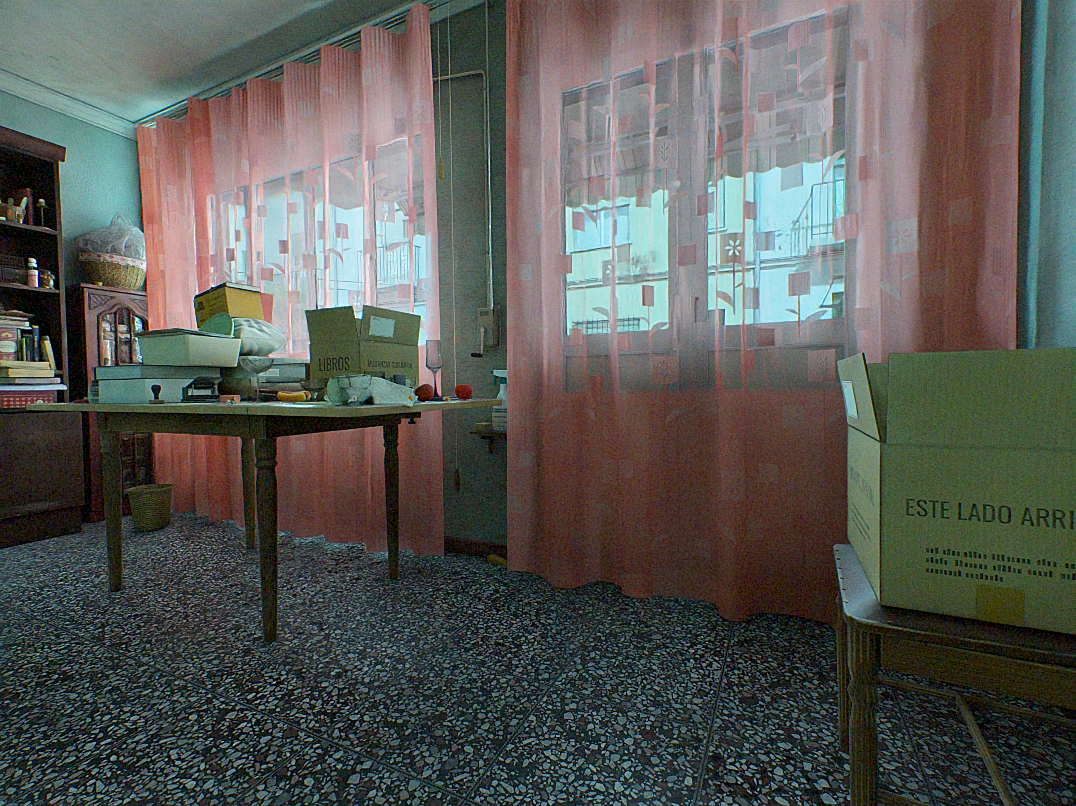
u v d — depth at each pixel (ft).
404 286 7.731
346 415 4.172
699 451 5.829
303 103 8.382
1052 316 4.172
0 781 3.423
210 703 4.202
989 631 2.295
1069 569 2.159
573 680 4.439
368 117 7.551
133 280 10.736
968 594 2.308
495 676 4.516
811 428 5.243
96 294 10.102
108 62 9.117
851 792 2.548
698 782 3.298
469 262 7.656
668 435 5.933
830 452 5.091
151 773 3.455
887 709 4.016
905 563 2.406
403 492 7.816
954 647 2.299
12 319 9.125
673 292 6.378
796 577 5.366
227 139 9.325
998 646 2.232
